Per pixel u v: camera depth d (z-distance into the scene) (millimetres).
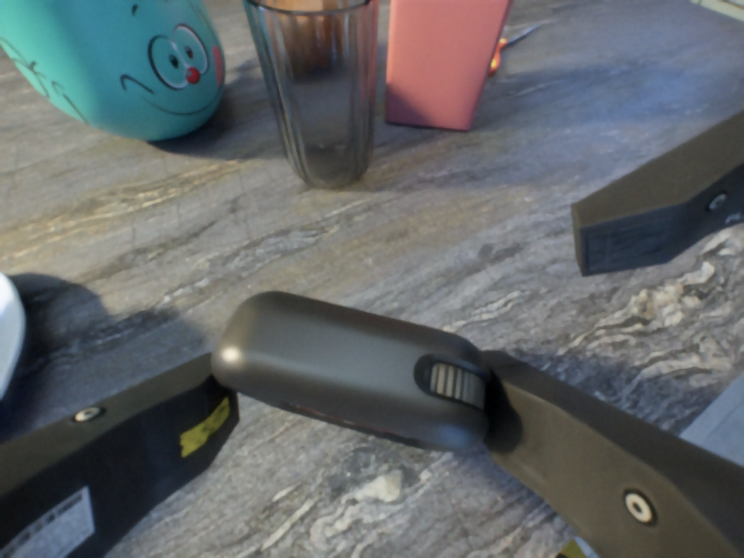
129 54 159
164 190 200
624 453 51
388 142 237
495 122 258
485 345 150
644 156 239
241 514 111
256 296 79
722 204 68
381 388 65
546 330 155
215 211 192
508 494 117
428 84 217
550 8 420
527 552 108
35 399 129
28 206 189
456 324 155
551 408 65
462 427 64
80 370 137
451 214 197
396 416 64
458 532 111
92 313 152
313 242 181
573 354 149
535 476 69
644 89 301
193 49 180
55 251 171
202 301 158
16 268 164
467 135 246
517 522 113
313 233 185
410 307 160
